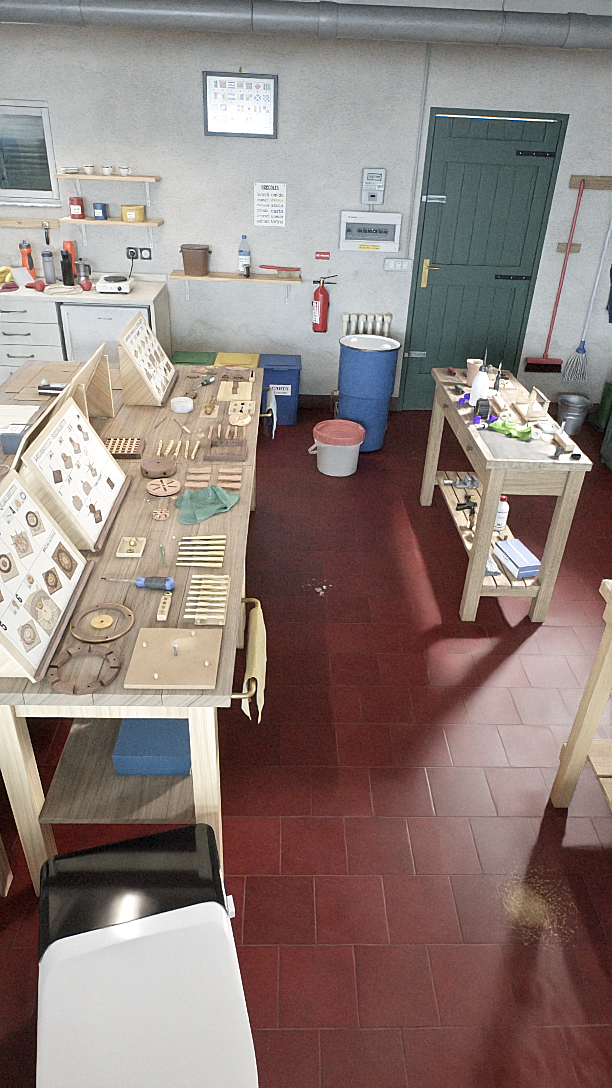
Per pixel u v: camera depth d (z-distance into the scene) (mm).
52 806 1782
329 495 4098
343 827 2155
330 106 4328
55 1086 1212
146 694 1503
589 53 4224
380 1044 1648
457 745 2464
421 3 2864
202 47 4153
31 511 1744
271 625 3010
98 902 1479
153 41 4131
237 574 1917
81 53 4151
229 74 4205
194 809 1793
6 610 1504
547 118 4396
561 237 4766
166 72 4212
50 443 1968
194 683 1521
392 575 3389
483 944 1862
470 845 2119
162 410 2974
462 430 3167
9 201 4642
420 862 2063
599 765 2094
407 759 2399
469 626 3063
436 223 4699
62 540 1825
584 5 2883
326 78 4252
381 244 4658
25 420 2809
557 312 5031
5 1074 1565
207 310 4952
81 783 1847
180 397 3013
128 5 2664
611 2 2880
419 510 3983
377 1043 1649
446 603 3206
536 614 3086
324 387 5274
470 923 1910
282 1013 1696
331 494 4110
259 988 1743
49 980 1344
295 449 4660
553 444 2830
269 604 3141
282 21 2704
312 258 4790
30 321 4410
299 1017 1690
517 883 2018
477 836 2148
